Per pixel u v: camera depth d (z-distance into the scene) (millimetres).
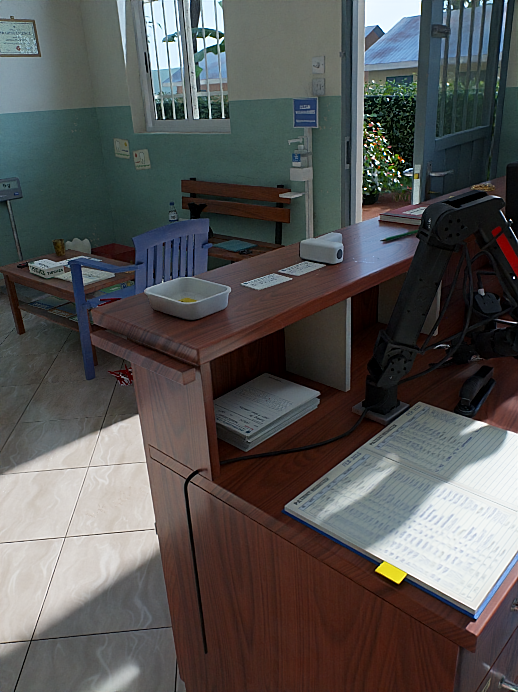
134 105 4522
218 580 1076
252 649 1071
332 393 1235
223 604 1093
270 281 1145
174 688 1446
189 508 1011
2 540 1974
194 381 917
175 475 1061
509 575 759
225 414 1114
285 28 3299
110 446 2473
